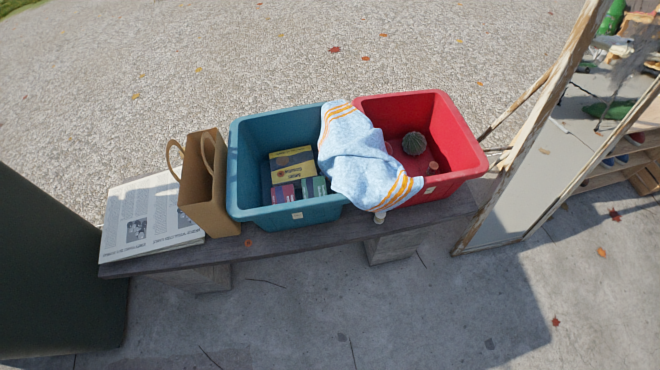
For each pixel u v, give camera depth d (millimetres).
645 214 1203
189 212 634
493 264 1129
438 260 1157
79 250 832
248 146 827
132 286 1112
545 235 1183
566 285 1045
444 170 859
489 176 1378
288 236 793
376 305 1070
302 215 712
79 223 854
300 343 997
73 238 813
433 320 1023
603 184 1272
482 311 1025
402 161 915
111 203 821
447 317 1025
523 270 1102
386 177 645
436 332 996
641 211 1215
